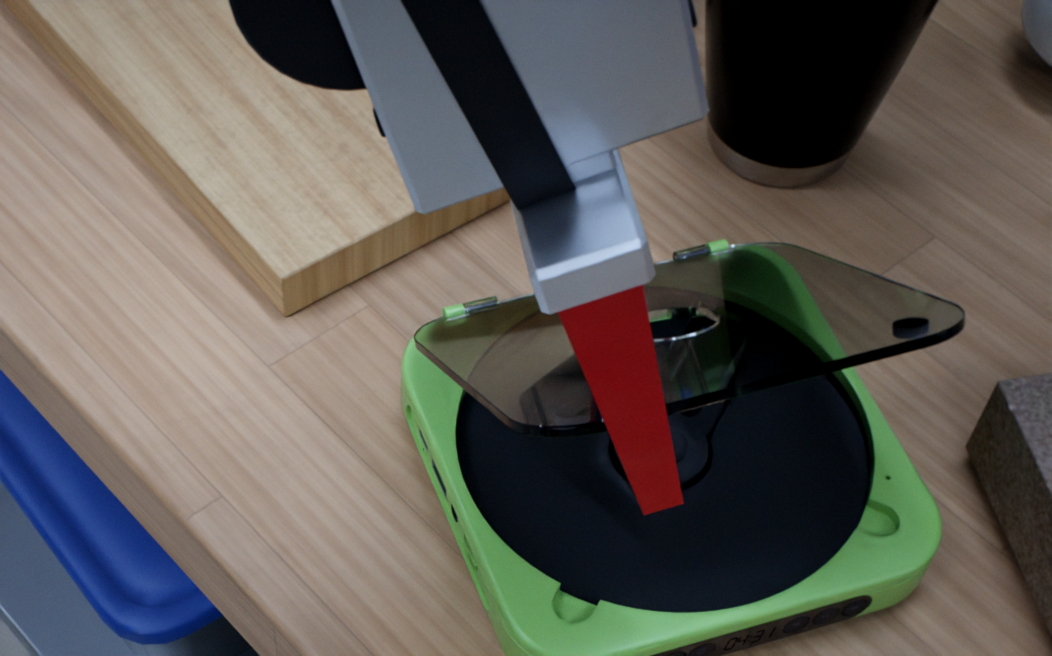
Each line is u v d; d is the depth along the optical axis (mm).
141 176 565
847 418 489
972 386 515
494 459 481
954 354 522
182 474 499
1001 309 532
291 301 526
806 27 489
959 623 471
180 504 494
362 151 544
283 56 308
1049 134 573
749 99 526
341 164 541
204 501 494
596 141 307
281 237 524
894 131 574
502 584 451
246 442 506
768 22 494
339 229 526
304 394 515
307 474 499
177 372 520
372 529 489
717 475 478
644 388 354
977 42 598
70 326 530
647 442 376
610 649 440
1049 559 456
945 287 537
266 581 479
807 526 469
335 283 533
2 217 555
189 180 540
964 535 486
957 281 538
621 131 306
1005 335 526
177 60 567
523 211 317
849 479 477
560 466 480
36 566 1243
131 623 1059
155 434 507
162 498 497
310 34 305
